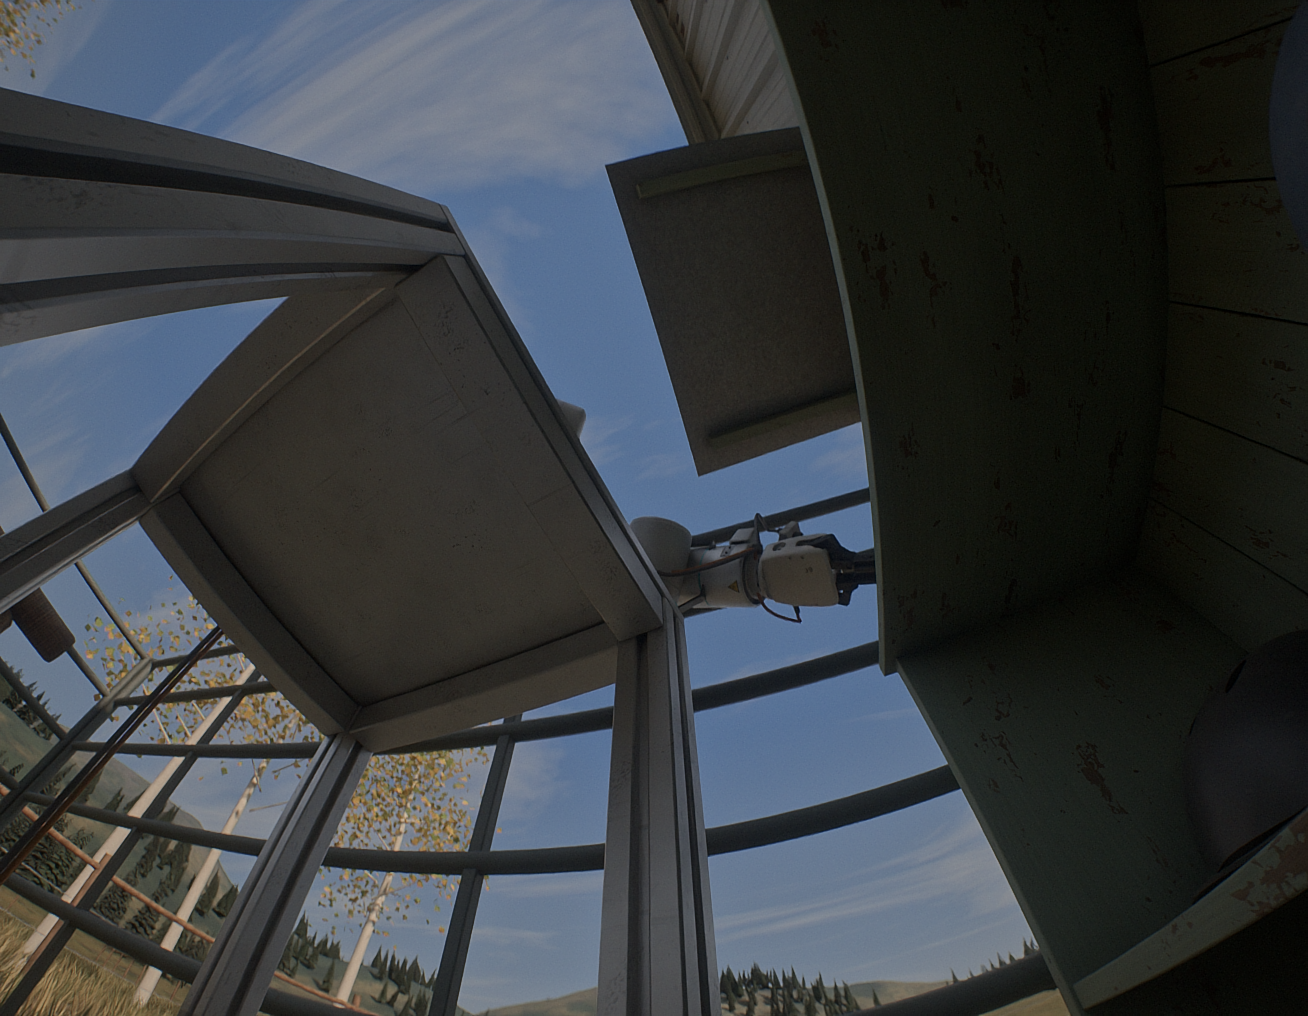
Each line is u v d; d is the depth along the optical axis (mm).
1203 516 377
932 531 478
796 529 782
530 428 281
